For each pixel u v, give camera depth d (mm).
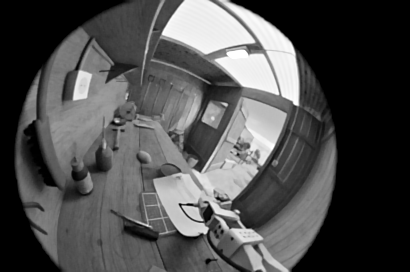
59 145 119
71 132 175
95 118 365
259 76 672
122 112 784
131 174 359
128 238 160
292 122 539
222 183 2228
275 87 589
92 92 234
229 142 2095
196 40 540
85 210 152
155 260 131
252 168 5339
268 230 470
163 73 1583
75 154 222
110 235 142
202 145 2384
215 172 2612
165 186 365
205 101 2281
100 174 283
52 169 58
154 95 1852
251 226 940
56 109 72
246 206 1160
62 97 77
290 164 609
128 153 467
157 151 603
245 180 2991
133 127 819
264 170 1009
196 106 2368
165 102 1922
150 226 207
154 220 236
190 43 640
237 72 950
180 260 146
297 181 457
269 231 433
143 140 663
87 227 119
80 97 134
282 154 746
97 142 423
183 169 538
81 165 160
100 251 89
